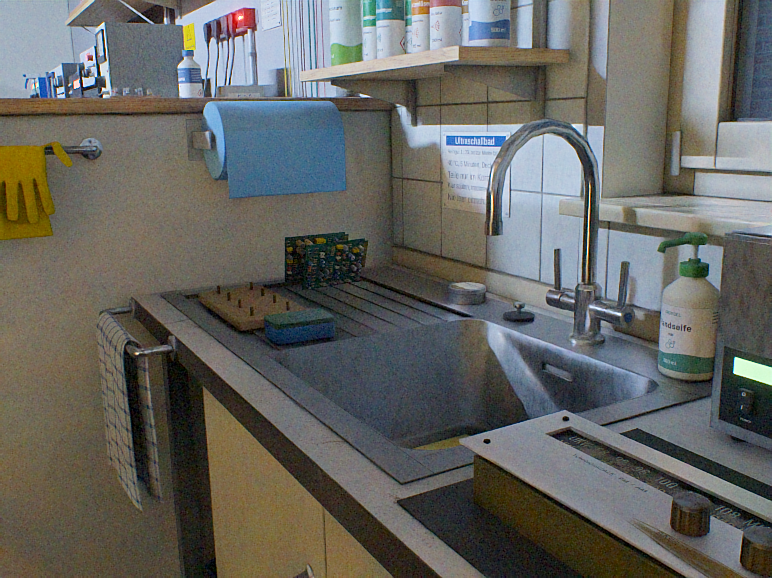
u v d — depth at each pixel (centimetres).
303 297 142.8
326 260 138.9
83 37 504.1
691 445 74.3
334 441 77.0
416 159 159.8
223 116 134.4
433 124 152.6
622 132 116.2
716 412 75.2
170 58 201.2
